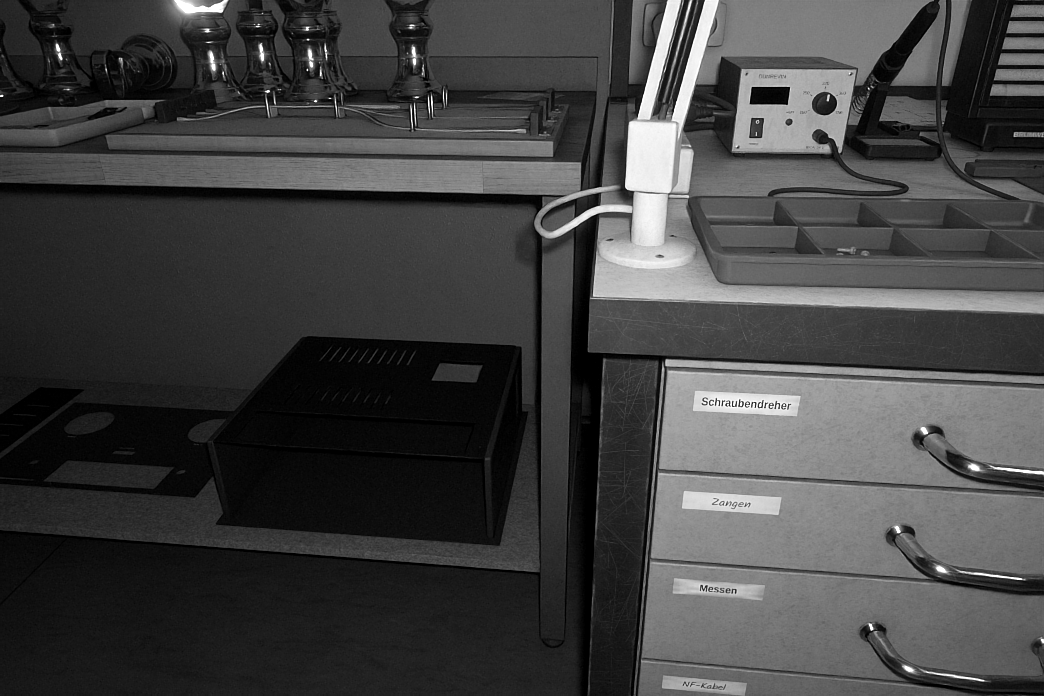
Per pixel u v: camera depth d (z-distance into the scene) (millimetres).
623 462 552
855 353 439
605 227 574
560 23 1328
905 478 508
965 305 427
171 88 1446
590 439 1699
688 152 633
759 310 434
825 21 1205
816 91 767
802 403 492
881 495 517
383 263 1579
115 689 1124
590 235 1497
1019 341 424
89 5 1410
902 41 740
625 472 556
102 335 1747
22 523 1265
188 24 1109
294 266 1607
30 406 1623
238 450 1279
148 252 1633
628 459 551
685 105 464
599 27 1323
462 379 1685
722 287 456
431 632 1220
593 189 666
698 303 436
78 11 1418
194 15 1105
